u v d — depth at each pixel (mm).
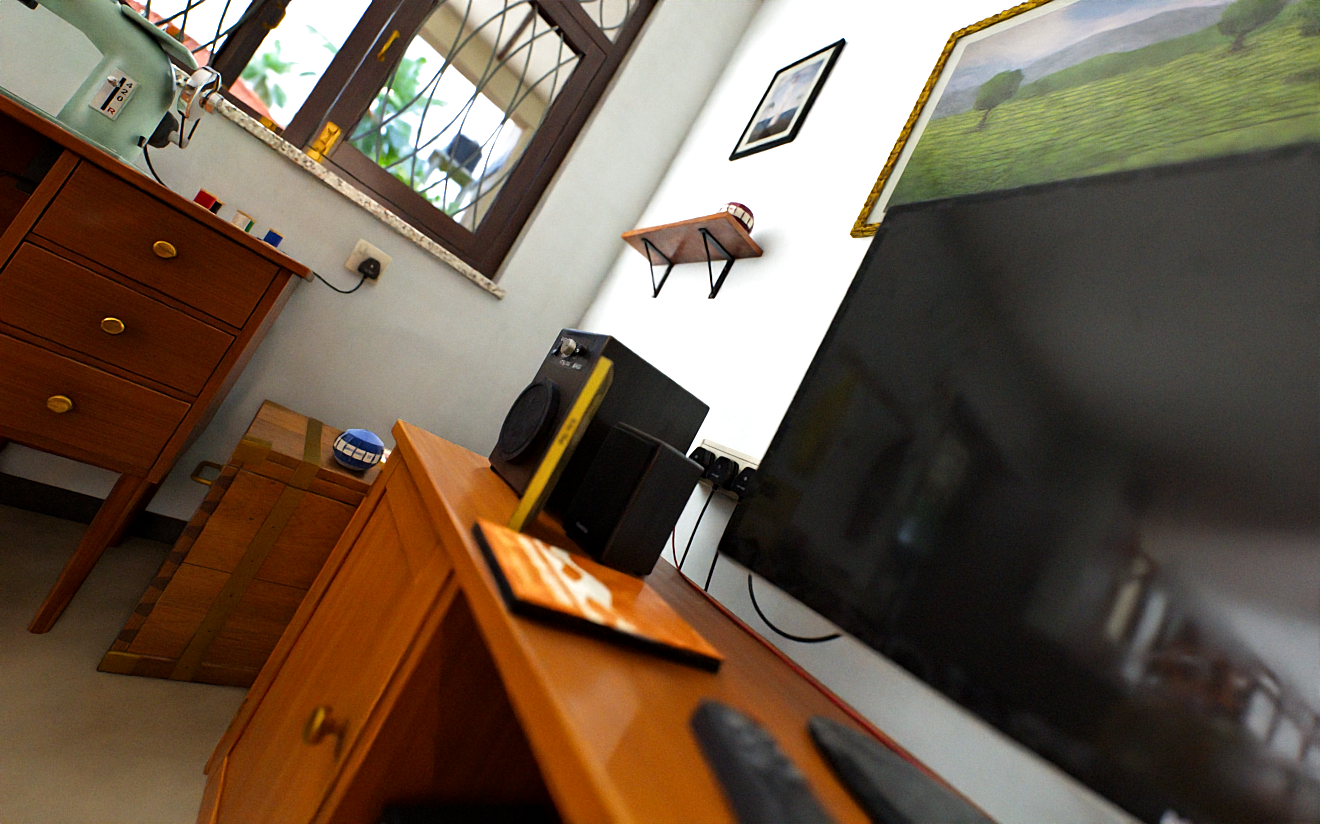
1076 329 370
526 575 337
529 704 246
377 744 389
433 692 406
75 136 734
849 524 427
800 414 519
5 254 731
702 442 937
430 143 1474
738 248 1152
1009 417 375
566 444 473
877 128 1051
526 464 668
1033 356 382
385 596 509
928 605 357
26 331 762
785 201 1171
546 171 1660
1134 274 359
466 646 414
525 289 1604
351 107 1347
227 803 570
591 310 1704
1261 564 258
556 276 1652
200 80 898
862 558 406
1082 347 361
